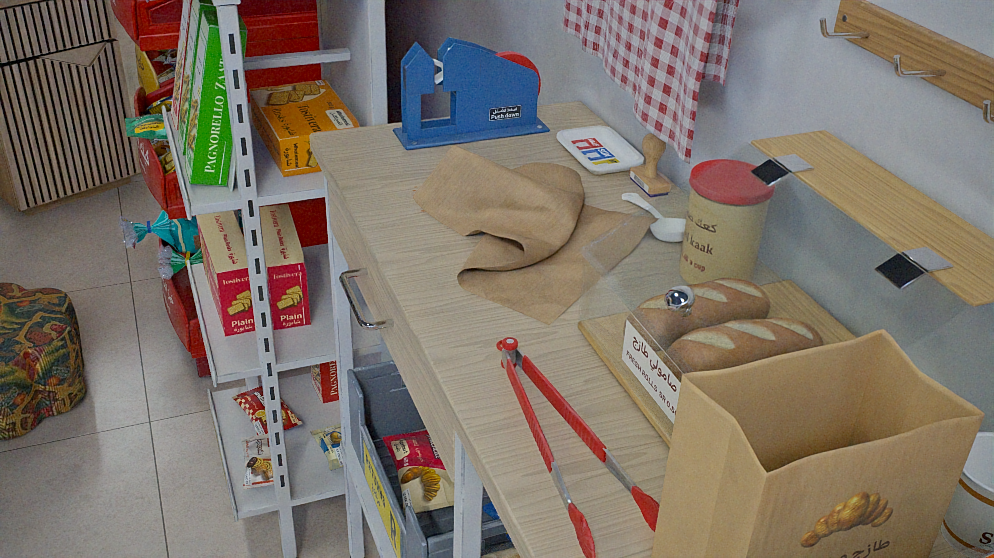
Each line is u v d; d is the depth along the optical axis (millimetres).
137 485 2028
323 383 1988
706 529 666
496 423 899
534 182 1181
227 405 2004
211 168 1452
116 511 1967
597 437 852
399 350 1165
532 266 1115
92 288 2626
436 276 1103
